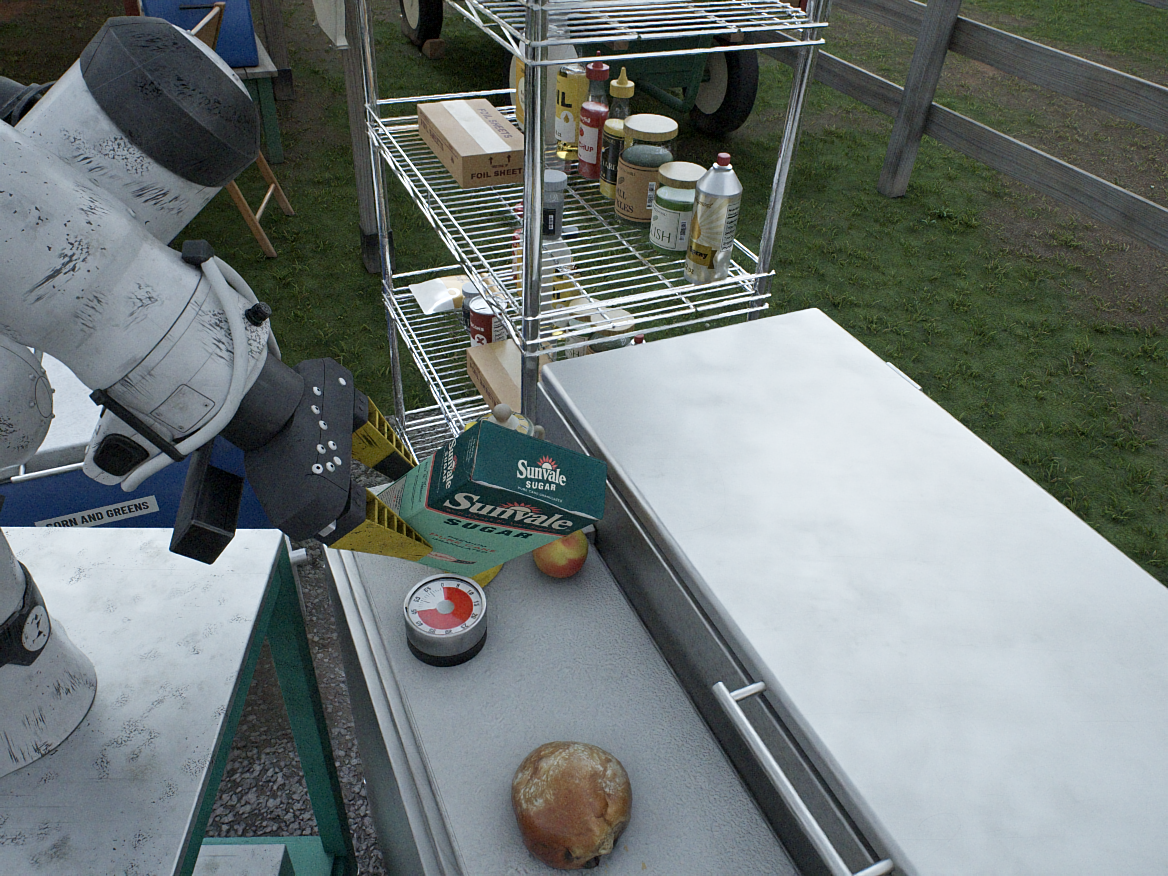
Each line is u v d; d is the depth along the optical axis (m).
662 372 1.062
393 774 0.821
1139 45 6.720
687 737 0.804
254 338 0.474
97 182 0.433
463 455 0.505
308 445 0.494
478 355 1.743
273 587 0.954
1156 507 2.472
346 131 4.414
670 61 4.332
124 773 0.747
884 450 0.965
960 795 0.646
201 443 0.468
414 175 4.025
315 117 4.546
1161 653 0.762
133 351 0.434
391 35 5.834
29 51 5.137
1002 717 0.702
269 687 1.852
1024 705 0.712
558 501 0.513
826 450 0.960
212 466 0.524
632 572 0.933
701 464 0.929
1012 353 3.082
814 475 0.925
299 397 0.508
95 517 1.628
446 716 0.807
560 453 0.524
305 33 5.755
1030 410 2.813
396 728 0.820
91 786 0.737
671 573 0.847
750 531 0.853
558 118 1.628
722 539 0.843
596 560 0.971
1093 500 2.481
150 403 0.454
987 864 0.607
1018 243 3.802
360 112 2.926
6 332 0.422
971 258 3.661
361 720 1.117
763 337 1.138
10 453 0.590
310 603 2.034
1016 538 0.866
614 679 0.849
